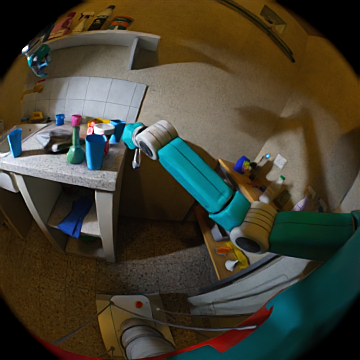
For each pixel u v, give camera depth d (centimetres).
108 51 36.0
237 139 93.6
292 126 72.8
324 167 49.3
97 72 43.2
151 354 8.8
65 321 26.5
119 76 49.6
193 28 34.2
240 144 97.2
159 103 66.7
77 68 35.7
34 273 37.2
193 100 69.1
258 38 35.2
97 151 31.4
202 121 79.6
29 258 41.8
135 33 23.7
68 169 30.4
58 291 42.2
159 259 103.4
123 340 19.6
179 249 119.0
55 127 44.8
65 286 49.2
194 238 136.1
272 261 75.4
